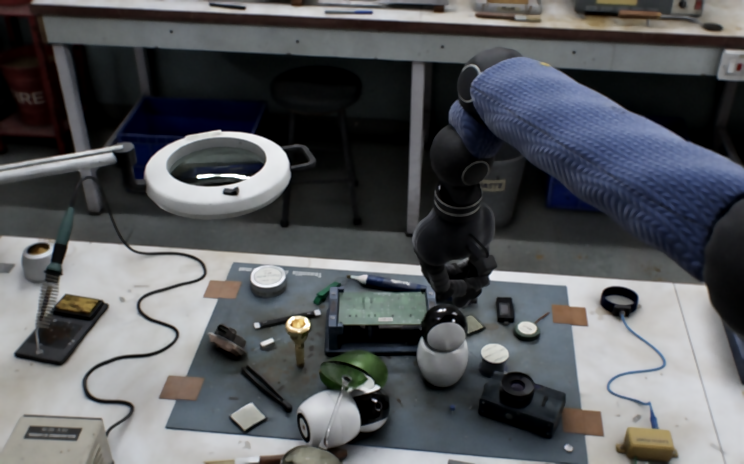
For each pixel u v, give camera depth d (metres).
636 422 1.244
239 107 3.355
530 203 3.210
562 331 1.404
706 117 3.422
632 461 1.185
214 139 1.184
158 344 1.374
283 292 1.483
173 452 1.192
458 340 1.237
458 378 1.282
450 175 0.990
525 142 0.843
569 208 3.159
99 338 1.385
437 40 2.586
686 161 0.678
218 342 1.336
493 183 2.920
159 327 1.408
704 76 3.328
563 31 2.516
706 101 3.384
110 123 3.715
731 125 3.430
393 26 2.564
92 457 1.085
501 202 2.985
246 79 3.546
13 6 3.193
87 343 1.375
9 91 3.659
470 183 0.995
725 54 2.476
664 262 2.910
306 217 3.121
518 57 0.906
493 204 2.983
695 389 1.300
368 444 1.204
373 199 3.225
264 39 2.644
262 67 3.508
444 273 1.112
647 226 0.691
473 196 1.012
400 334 1.378
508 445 1.204
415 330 1.387
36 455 1.069
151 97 3.361
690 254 0.664
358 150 3.534
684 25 2.538
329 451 1.175
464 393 1.287
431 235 1.068
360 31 2.596
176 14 2.617
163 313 1.437
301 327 1.302
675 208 0.668
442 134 0.996
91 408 1.259
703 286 1.508
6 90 3.682
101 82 3.627
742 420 1.249
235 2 2.672
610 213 0.745
